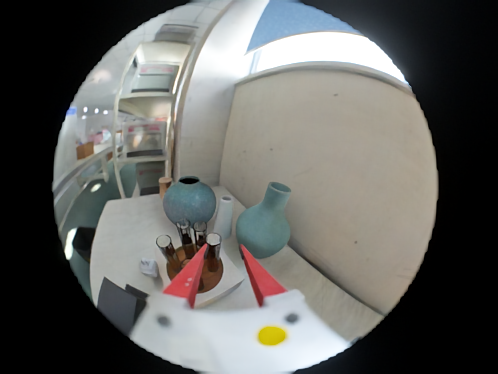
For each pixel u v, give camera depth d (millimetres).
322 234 313
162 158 728
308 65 211
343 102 197
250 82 470
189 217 296
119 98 282
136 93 359
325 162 292
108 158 1940
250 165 565
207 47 307
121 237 207
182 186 311
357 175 218
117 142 1586
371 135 161
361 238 203
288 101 344
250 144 545
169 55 398
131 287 99
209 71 426
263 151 486
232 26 227
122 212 290
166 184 414
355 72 111
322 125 274
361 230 206
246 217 297
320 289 205
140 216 320
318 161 310
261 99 441
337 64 133
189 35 271
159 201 432
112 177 1432
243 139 582
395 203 118
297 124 342
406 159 76
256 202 562
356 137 200
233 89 574
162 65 369
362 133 182
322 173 305
